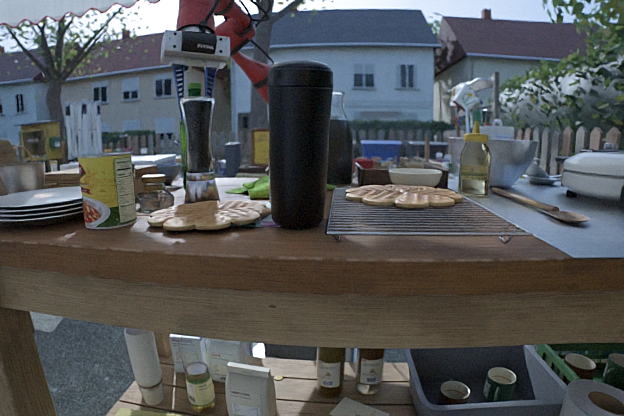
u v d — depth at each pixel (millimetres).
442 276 327
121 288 434
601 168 526
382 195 493
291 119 392
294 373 992
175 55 598
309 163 409
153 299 431
